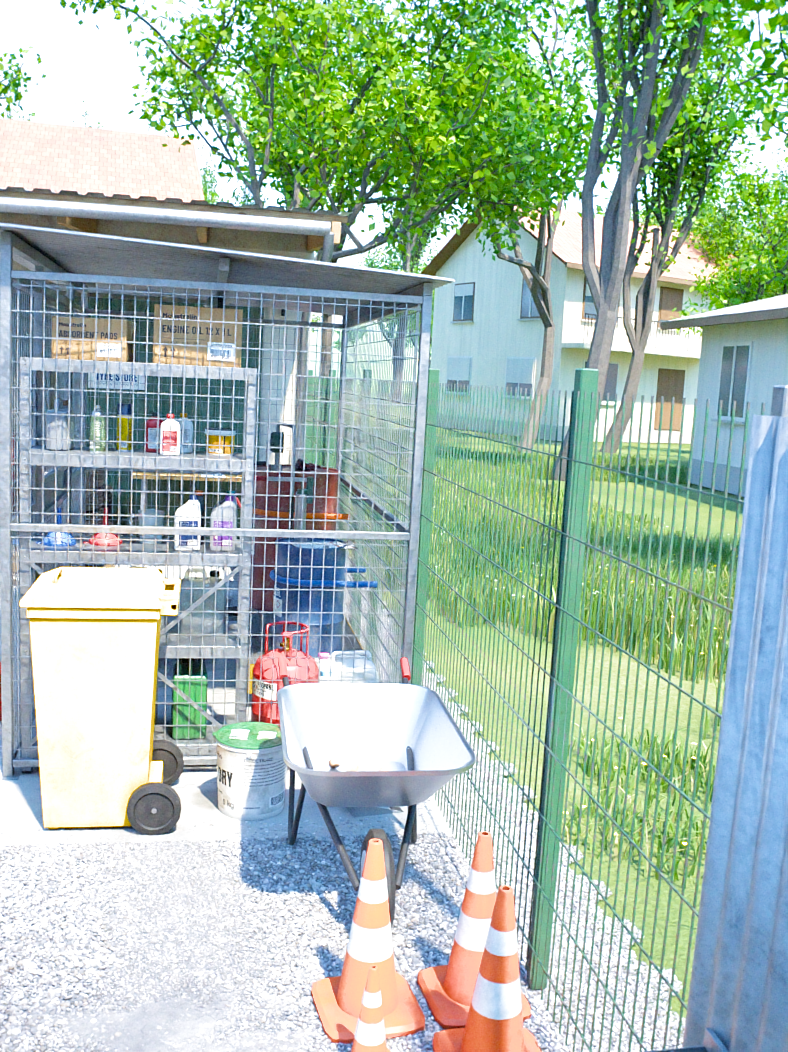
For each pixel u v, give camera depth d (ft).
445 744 11.094
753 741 5.241
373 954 8.676
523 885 11.358
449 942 10.123
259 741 12.724
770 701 5.154
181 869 11.319
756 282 71.465
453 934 10.324
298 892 11.010
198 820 12.585
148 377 30.886
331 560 16.890
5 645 13.237
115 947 9.694
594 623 23.334
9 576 13.112
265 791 12.650
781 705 4.975
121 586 12.005
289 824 12.285
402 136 57.833
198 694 14.179
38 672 11.592
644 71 55.603
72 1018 8.532
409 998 9.014
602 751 7.807
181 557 13.655
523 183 64.241
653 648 21.310
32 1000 8.755
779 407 5.269
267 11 61.988
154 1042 8.307
